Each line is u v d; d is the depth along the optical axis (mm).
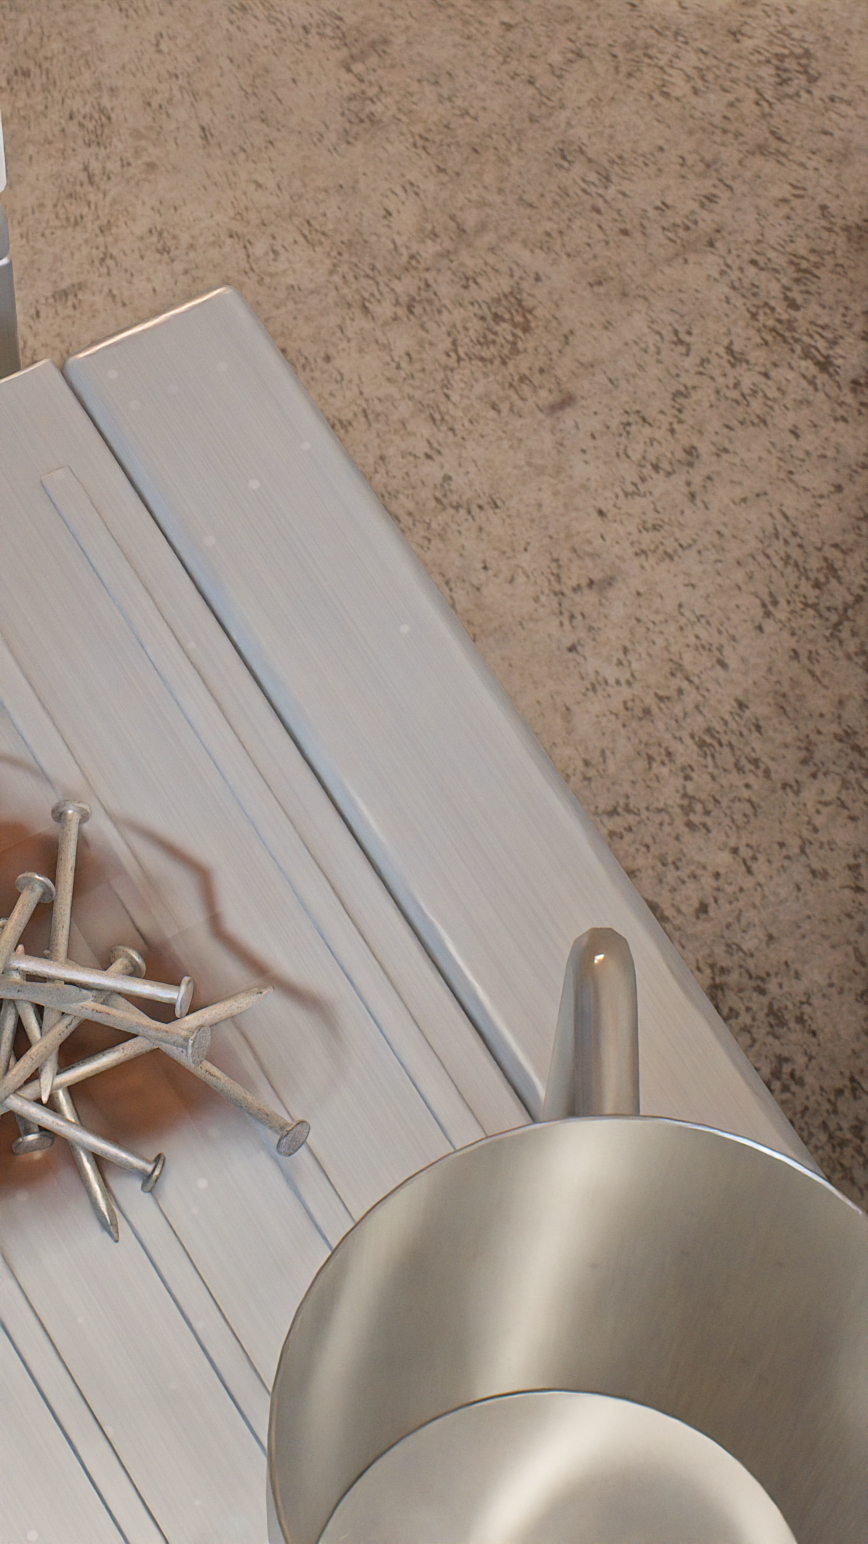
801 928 1878
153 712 945
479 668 950
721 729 1934
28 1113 877
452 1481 845
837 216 2084
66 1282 873
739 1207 755
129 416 987
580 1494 842
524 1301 810
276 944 914
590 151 2109
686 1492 842
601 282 2067
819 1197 730
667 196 2093
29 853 925
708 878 1893
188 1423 856
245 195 2100
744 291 2062
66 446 983
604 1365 840
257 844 927
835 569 1977
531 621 1967
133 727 944
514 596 1975
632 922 914
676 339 2048
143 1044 893
